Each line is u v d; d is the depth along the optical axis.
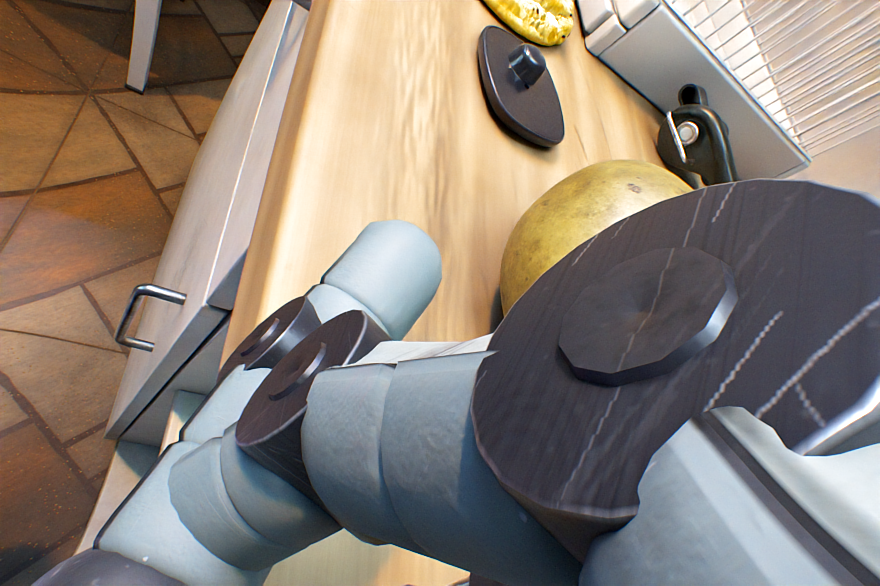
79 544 0.675
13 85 0.924
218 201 0.434
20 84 0.930
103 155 0.964
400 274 0.072
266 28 0.615
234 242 0.304
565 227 0.140
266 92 0.406
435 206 0.179
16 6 0.986
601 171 0.148
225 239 0.336
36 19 0.994
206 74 1.181
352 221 0.152
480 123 0.216
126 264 0.922
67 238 0.875
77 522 0.753
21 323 0.795
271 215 0.149
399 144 0.178
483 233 0.190
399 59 0.196
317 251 0.140
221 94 1.188
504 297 0.154
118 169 0.973
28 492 0.737
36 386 0.778
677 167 0.334
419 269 0.074
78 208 0.903
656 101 0.368
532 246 0.144
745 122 0.387
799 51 0.584
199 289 0.363
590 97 0.303
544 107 0.241
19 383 0.769
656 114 0.372
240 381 0.059
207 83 1.174
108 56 1.045
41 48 0.976
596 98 0.309
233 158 0.444
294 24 0.406
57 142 0.923
